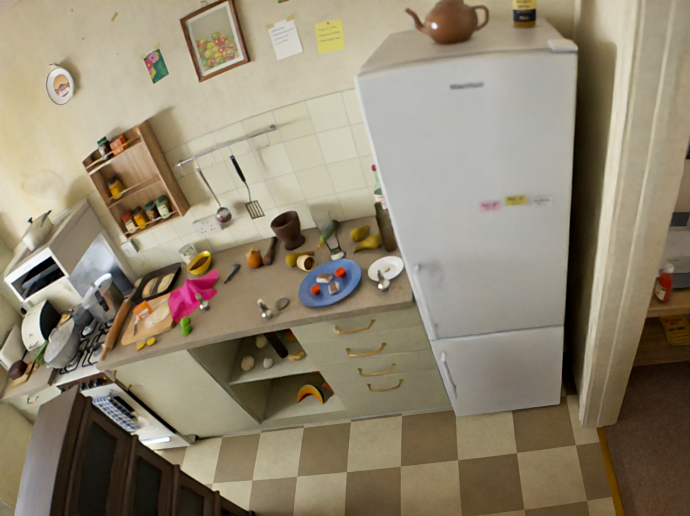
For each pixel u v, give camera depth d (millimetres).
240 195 1465
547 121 990
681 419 2246
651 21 681
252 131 1250
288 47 1029
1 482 1097
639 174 1023
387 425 2190
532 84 896
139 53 753
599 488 2031
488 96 906
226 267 1583
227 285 1514
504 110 945
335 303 1437
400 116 903
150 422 1729
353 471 2040
